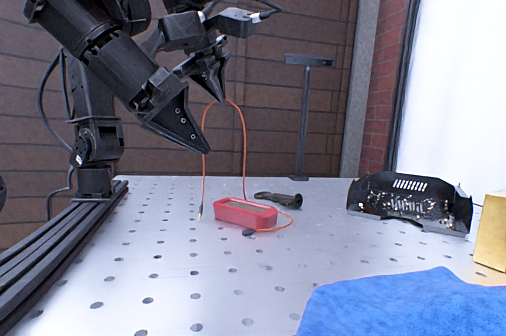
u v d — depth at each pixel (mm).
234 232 532
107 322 289
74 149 543
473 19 890
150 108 332
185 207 662
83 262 398
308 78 1001
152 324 289
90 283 351
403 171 1134
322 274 403
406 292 323
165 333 278
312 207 721
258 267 411
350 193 711
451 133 929
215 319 301
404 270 430
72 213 496
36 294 312
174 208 650
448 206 798
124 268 389
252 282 373
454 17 952
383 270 426
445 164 948
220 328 289
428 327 268
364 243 520
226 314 310
